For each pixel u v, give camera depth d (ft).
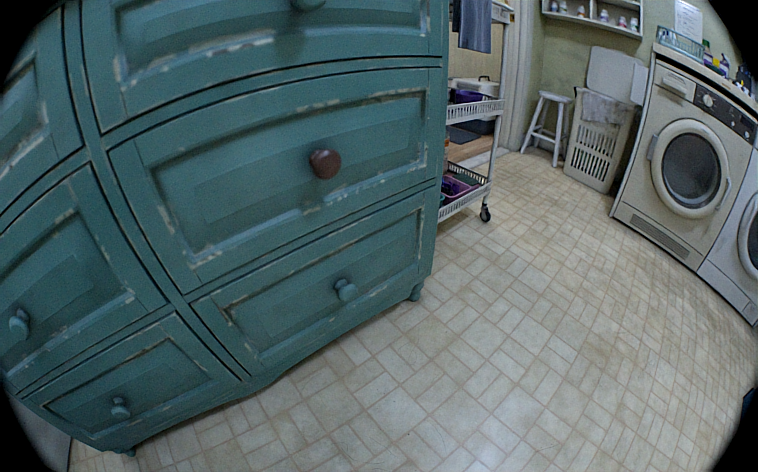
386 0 0.879
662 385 1.308
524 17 3.635
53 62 0.226
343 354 2.102
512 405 1.635
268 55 0.758
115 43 0.380
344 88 1.017
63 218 0.477
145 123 0.602
